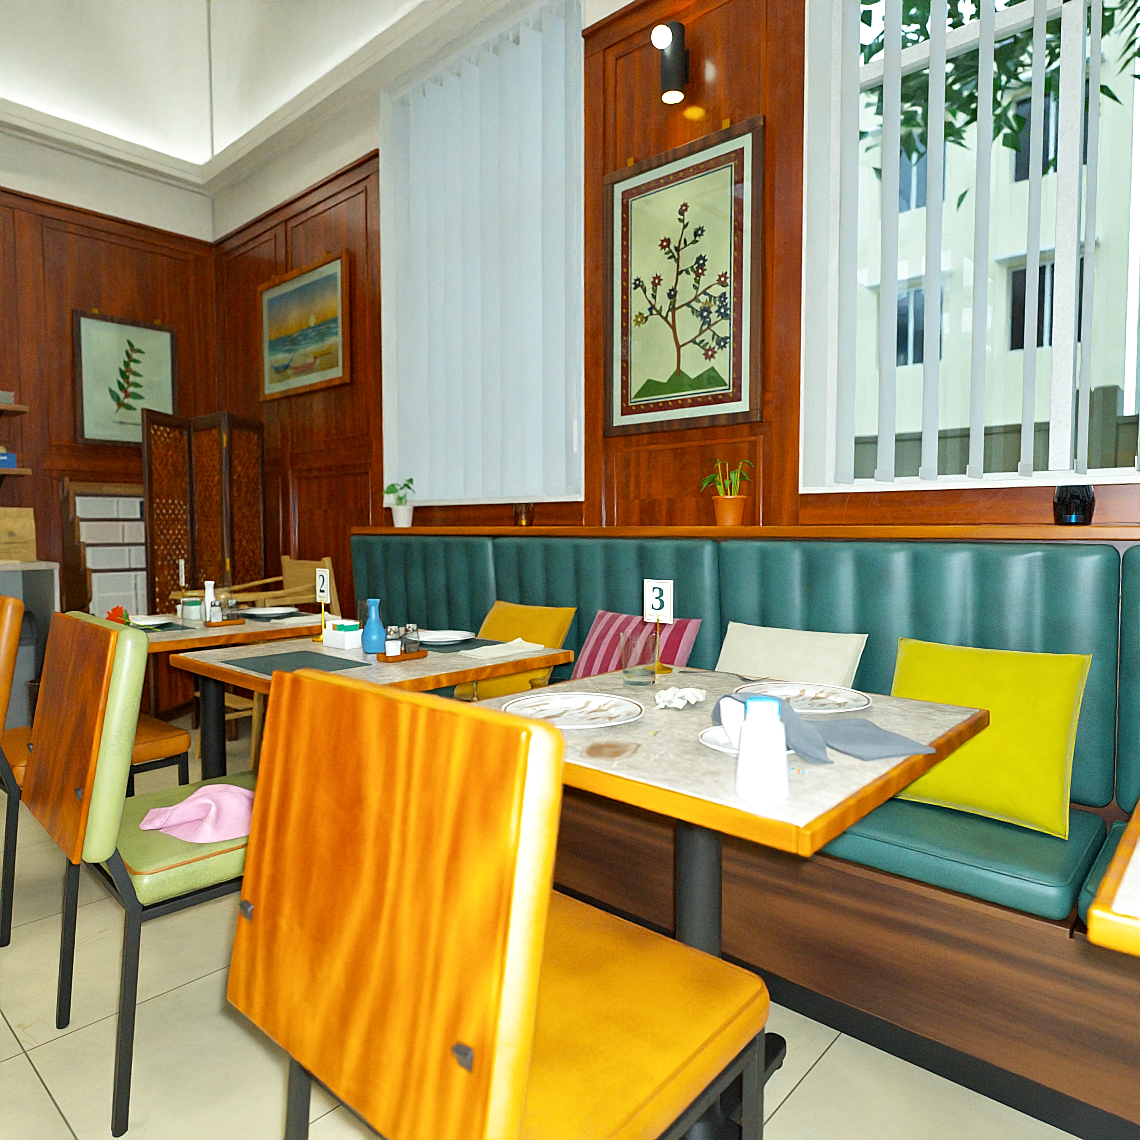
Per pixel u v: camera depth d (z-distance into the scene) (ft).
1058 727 4.949
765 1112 4.568
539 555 8.640
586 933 3.675
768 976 5.646
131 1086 4.784
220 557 12.561
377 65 10.736
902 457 18.964
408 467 11.442
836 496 6.878
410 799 2.432
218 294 14.902
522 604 8.892
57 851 8.267
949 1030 4.656
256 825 3.000
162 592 12.324
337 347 12.094
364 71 10.877
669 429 7.926
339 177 11.956
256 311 13.977
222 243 14.705
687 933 4.145
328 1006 2.559
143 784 10.430
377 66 10.759
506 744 2.196
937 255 6.585
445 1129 2.148
